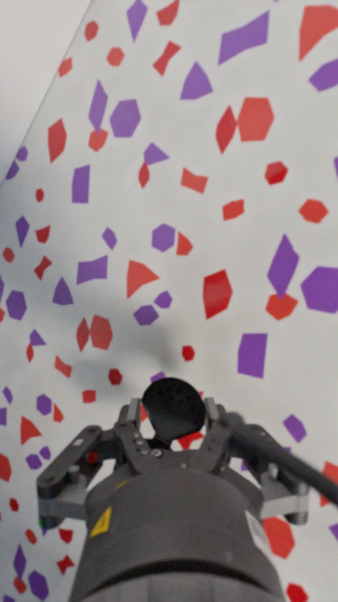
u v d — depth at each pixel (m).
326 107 0.265
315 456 0.284
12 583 0.463
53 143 0.385
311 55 0.267
